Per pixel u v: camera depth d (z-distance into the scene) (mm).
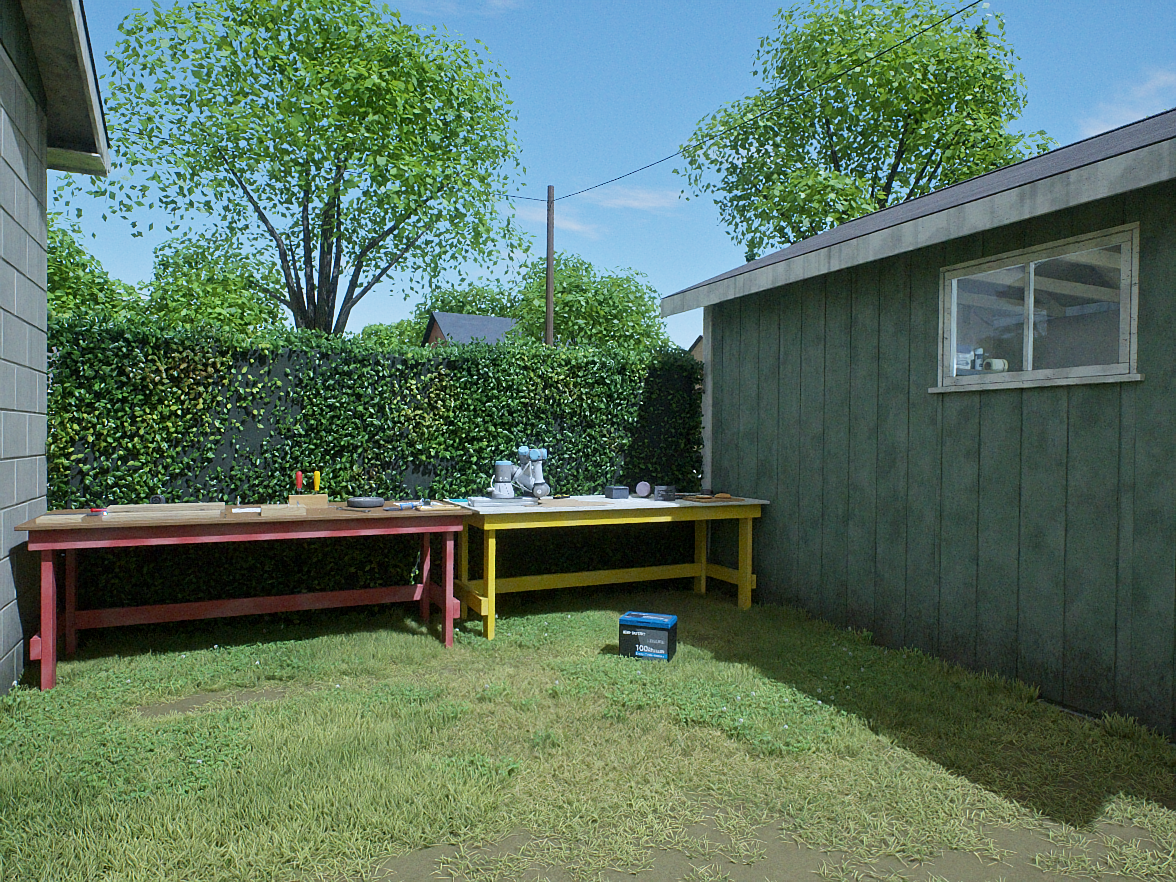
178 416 4016
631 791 2337
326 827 2072
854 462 4159
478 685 3291
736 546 5126
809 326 4488
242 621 4128
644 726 2791
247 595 4139
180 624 4036
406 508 3873
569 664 3626
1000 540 3369
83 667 3416
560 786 2370
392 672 3448
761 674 3416
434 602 4287
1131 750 2714
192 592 4059
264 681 3347
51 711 2869
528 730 2837
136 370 3921
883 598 3971
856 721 2901
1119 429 2924
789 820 2185
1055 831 2131
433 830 2080
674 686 3313
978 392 3471
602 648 3915
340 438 4346
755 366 4948
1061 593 3121
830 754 2602
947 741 2777
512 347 4833
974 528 3487
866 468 4081
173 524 3281
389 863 1942
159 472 3980
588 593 5096
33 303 3440
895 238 3565
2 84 2961
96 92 3681
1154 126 3368
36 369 3507
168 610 3795
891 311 3931
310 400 4312
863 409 4102
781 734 2763
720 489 5300
